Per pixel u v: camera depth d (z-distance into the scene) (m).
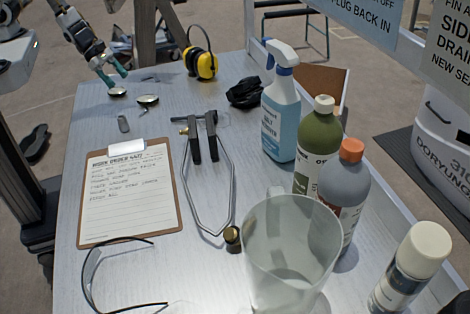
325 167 0.495
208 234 0.647
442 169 1.633
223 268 0.588
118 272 0.584
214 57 1.078
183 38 1.757
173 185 0.749
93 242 0.632
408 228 0.559
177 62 1.243
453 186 1.574
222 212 0.688
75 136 0.918
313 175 0.613
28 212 1.301
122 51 2.244
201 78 1.131
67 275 0.577
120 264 0.598
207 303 0.536
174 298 0.544
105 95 1.087
